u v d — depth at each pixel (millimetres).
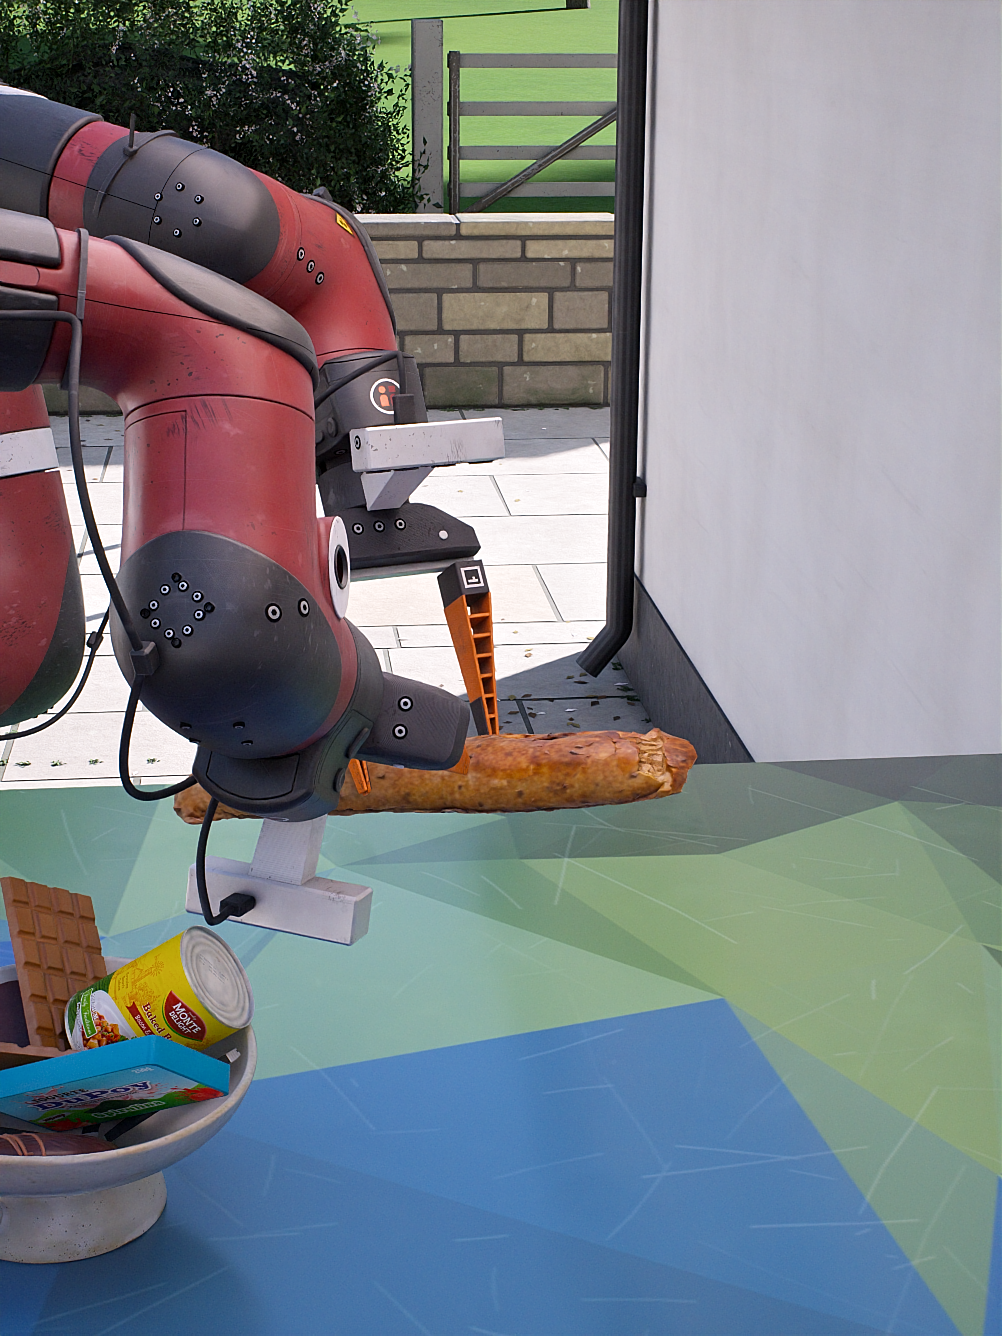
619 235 5047
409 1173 1507
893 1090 1622
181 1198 1475
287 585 928
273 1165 1516
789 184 3738
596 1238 1431
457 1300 1364
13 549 1586
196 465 934
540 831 2104
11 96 1331
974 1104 1602
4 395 1589
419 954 1841
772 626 3959
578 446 8140
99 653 5675
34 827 2106
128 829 2102
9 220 916
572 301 8727
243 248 1275
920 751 3080
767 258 3915
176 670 913
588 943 1864
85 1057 1366
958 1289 1377
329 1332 1331
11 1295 1365
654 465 5099
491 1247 1421
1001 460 2708
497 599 6178
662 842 2079
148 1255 1409
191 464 934
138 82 12349
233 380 942
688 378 4667
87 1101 1400
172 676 915
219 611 912
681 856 2047
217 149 12633
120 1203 1418
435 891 1966
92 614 6013
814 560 3644
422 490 7446
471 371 8772
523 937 1875
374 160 13002
